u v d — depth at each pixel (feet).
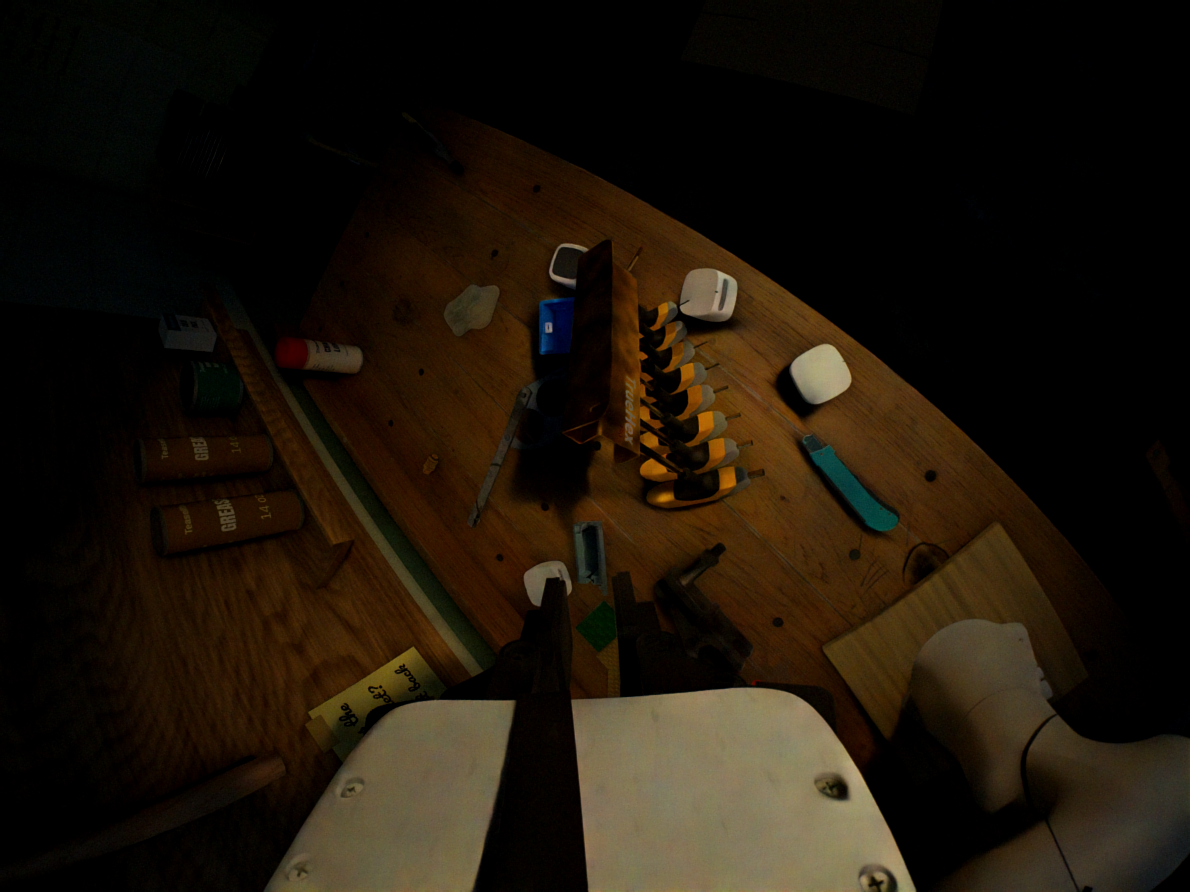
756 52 3.957
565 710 0.258
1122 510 1.902
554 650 0.399
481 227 2.607
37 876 0.444
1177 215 1.326
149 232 3.702
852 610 1.466
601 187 2.160
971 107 2.680
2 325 1.719
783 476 1.674
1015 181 2.523
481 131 2.621
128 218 3.654
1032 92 2.217
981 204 2.776
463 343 2.673
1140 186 1.595
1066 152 2.111
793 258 3.937
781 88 3.864
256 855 0.894
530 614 0.479
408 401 2.948
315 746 1.303
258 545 1.883
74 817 0.673
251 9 3.568
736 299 1.794
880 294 3.450
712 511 1.846
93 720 0.920
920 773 1.138
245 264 4.440
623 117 4.987
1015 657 0.871
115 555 1.391
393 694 1.654
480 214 2.613
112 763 0.862
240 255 4.555
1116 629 0.734
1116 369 1.996
